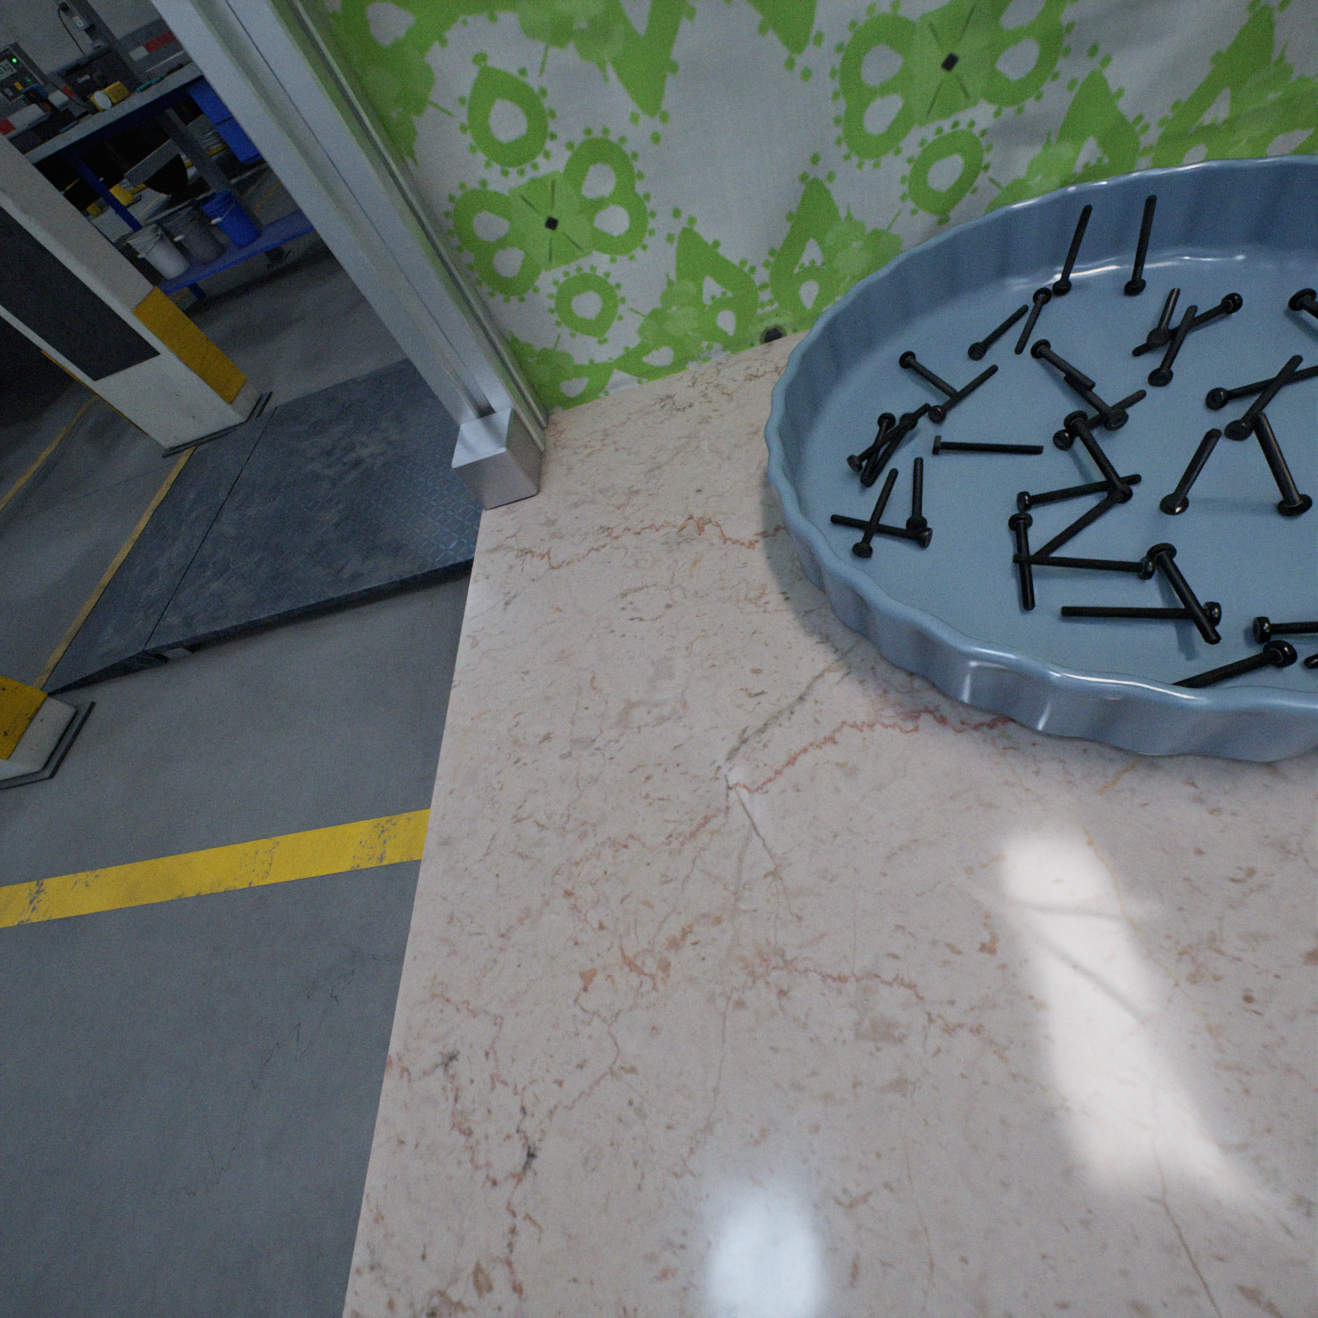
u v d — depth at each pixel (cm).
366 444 199.4
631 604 28.7
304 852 124.8
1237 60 27.8
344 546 169.8
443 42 25.5
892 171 30.4
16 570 248.3
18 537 267.4
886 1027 17.0
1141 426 24.5
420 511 167.8
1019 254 30.4
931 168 30.4
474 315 33.2
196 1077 105.4
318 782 134.4
